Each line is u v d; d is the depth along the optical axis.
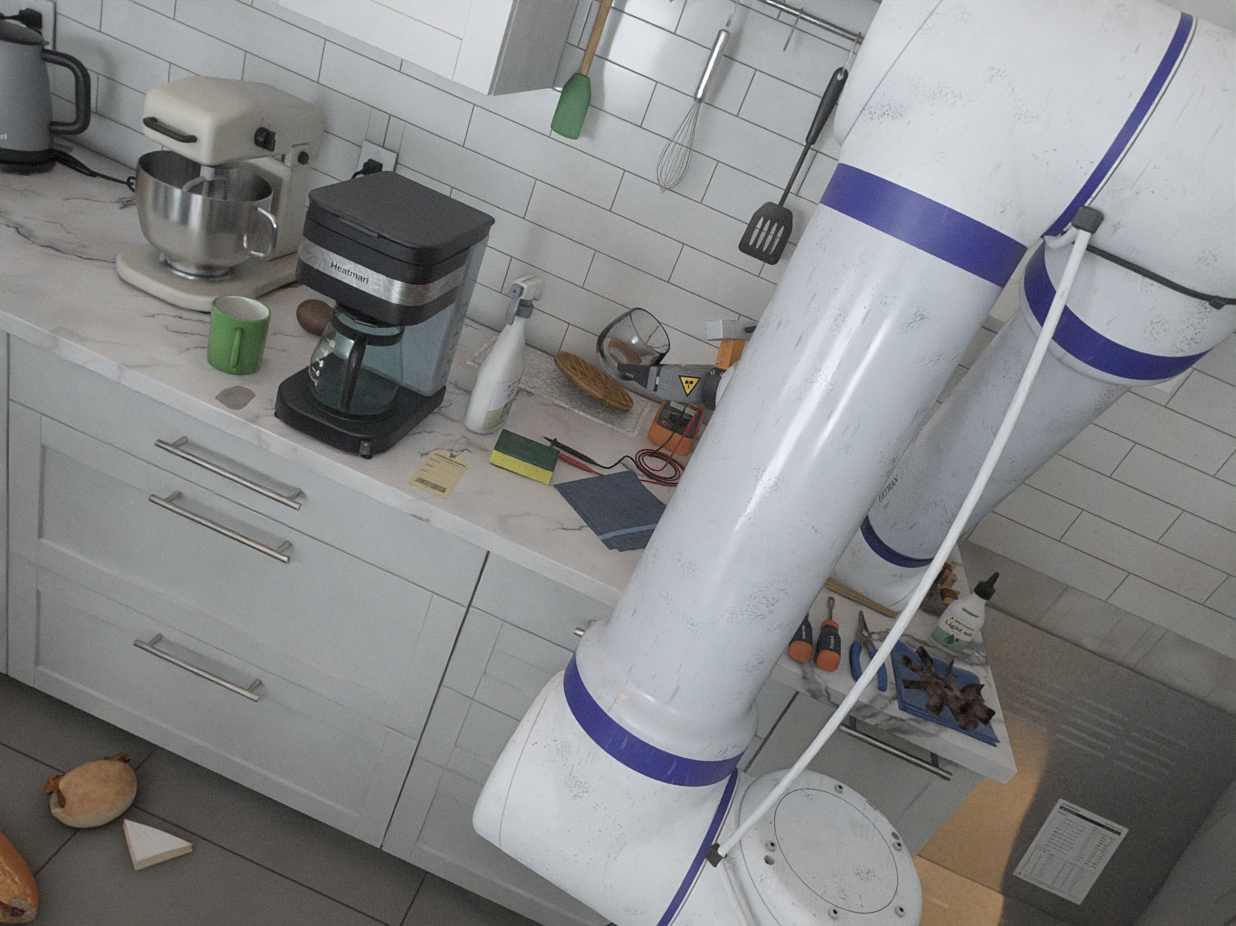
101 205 1.594
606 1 1.394
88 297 1.319
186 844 1.579
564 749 0.658
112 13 1.646
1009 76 0.457
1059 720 1.800
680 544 0.599
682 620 0.600
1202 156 0.440
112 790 1.566
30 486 1.411
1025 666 1.786
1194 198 0.448
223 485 1.317
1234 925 1.642
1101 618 1.739
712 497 0.580
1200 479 1.573
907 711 1.185
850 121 0.512
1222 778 1.783
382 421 1.247
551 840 0.665
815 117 1.400
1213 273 0.470
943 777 1.204
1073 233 0.484
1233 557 1.622
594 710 0.635
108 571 1.460
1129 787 1.809
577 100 1.466
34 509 1.432
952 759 1.183
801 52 1.416
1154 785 1.802
